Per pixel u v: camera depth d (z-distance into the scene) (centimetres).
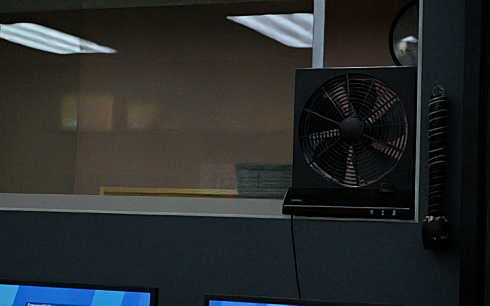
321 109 256.0
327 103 257.9
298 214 252.3
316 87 257.0
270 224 256.1
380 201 246.6
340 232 250.1
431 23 245.8
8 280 248.7
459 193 241.2
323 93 261.8
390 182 249.4
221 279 259.5
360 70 253.5
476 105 232.3
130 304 237.7
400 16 498.2
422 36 246.3
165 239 265.2
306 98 257.7
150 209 279.5
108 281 269.9
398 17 498.4
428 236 237.2
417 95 245.8
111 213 270.7
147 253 266.6
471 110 232.6
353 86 257.7
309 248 252.4
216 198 273.4
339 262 249.7
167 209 277.8
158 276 265.2
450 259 241.0
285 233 254.7
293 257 253.6
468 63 233.5
